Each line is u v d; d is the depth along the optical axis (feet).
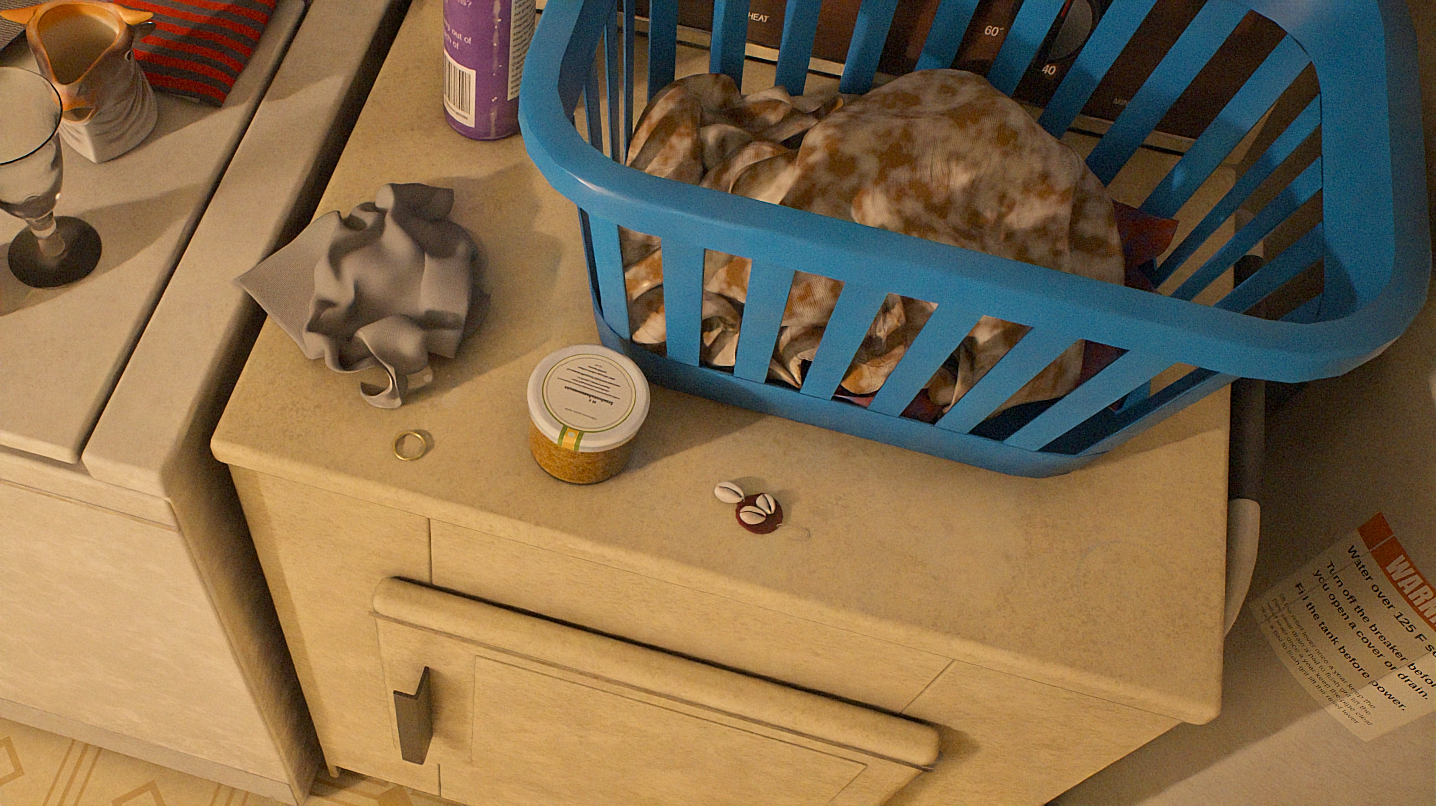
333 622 3.798
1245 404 3.021
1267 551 3.984
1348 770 4.028
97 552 3.390
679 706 3.272
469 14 2.957
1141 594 2.760
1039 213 2.757
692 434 2.924
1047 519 2.840
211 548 3.322
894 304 2.707
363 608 3.623
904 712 3.178
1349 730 3.905
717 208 2.160
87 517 3.181
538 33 2.341
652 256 2.887
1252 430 2.983
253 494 3.148
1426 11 3.606
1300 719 4.044
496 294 3.095
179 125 3.328
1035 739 3.090
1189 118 3.274
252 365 2.989
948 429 2.744
